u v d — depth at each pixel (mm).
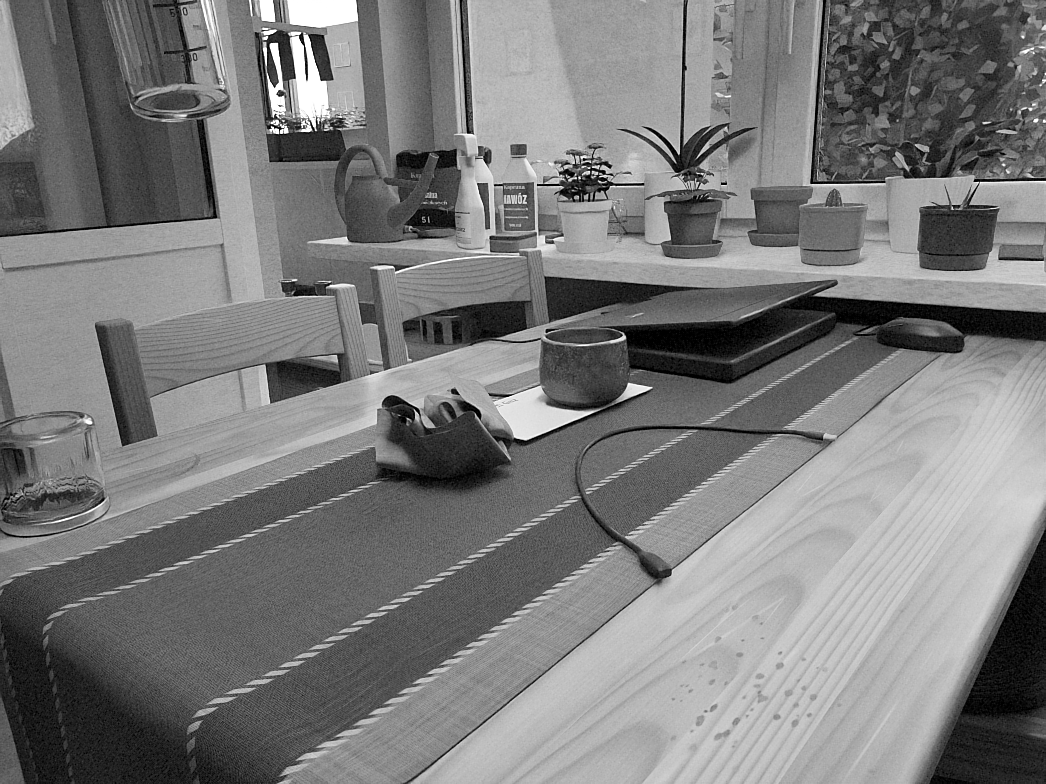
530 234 1626
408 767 373
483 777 369
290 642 474
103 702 471
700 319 978
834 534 583
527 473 709
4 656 563
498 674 436
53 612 515
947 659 442
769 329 1098
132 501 683
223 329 1011
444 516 630
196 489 698
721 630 473
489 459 692
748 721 398
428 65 2120
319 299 1096
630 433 799
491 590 521
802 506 629
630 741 387
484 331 1913
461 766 376
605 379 841
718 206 1410
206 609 512
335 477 715
